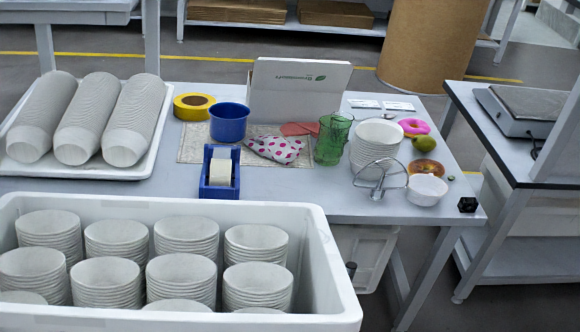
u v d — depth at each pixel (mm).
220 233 1129
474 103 1939
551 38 5029
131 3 1026
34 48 3578
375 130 1438
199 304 898
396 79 3474
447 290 2004
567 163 1532
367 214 1320
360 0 4397
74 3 1001
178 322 696
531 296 2007
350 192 1391
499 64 4166
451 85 2057
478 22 3184
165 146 1490
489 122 1819
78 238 1039
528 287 2049
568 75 4169
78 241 1042
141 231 1080
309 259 1080
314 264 1019
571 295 2025
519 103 1732
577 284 2083
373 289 1930
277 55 3810
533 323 1885
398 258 1907
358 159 1394
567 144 1480
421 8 3105
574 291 2046
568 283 2085
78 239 1034
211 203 1099
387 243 1752
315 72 1508
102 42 3753
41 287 890
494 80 3856
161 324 695
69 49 3603
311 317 727
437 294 1981
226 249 1053
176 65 3506
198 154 1466
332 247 944
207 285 927
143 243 1028
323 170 1465
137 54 3612
